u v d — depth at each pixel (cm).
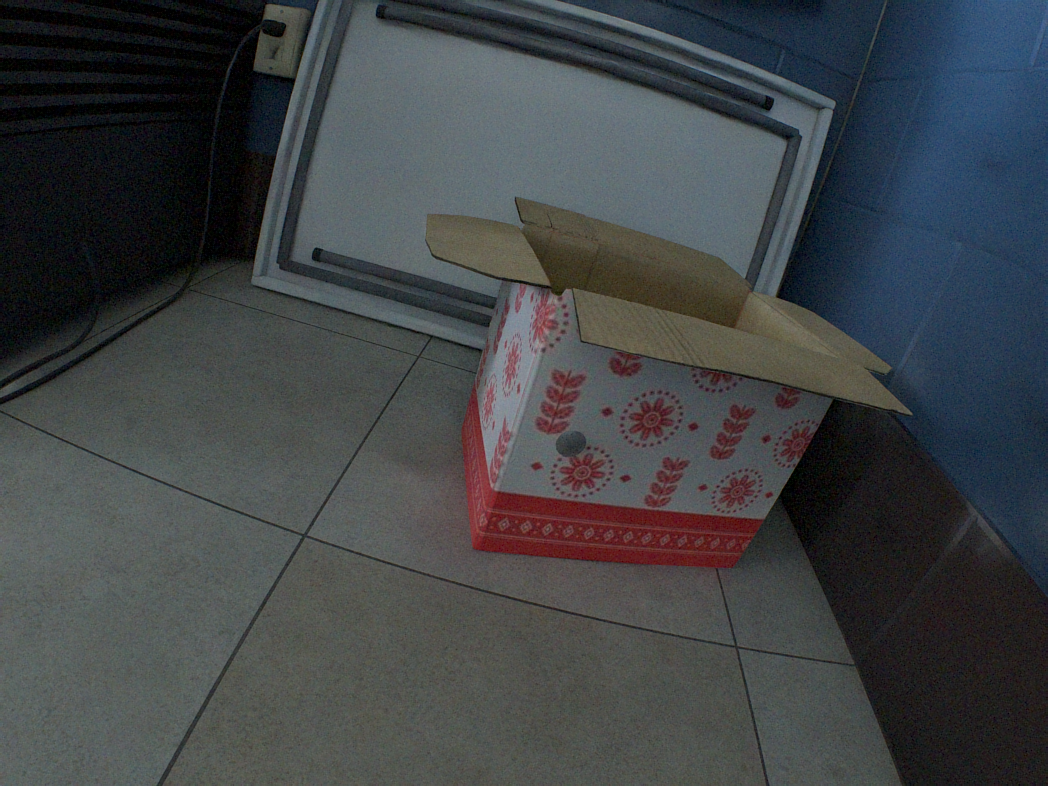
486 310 88.3
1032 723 26.1
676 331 36.8
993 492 36.9
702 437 46.7
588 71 77.2
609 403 43.8
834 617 52.8
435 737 32.9
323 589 41.2
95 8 45.0
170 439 50.3
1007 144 41.5
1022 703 27.5
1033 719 26.1
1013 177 40.5
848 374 41.0
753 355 37.3
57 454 43.1
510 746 33.6
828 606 54.3
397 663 37.3
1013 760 26.2
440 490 56.2
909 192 57.8
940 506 42.7
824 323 58.8
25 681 25.8
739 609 51.1
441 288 85.6
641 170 80.9
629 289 60.8
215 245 89.4
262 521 45.3
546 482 46.9
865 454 56.4
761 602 52.7
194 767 26.0
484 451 51.6
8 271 46.8
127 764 24.5
